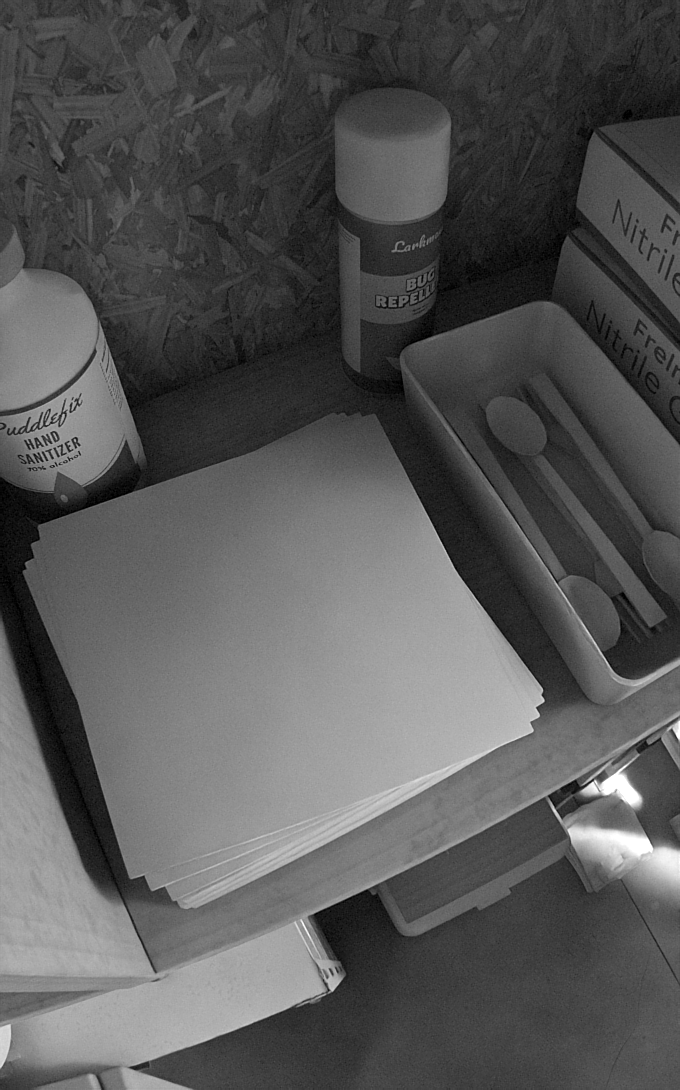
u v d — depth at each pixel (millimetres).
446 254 469
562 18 348
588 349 410
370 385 445
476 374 444
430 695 319
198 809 298
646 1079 1452
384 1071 1509
